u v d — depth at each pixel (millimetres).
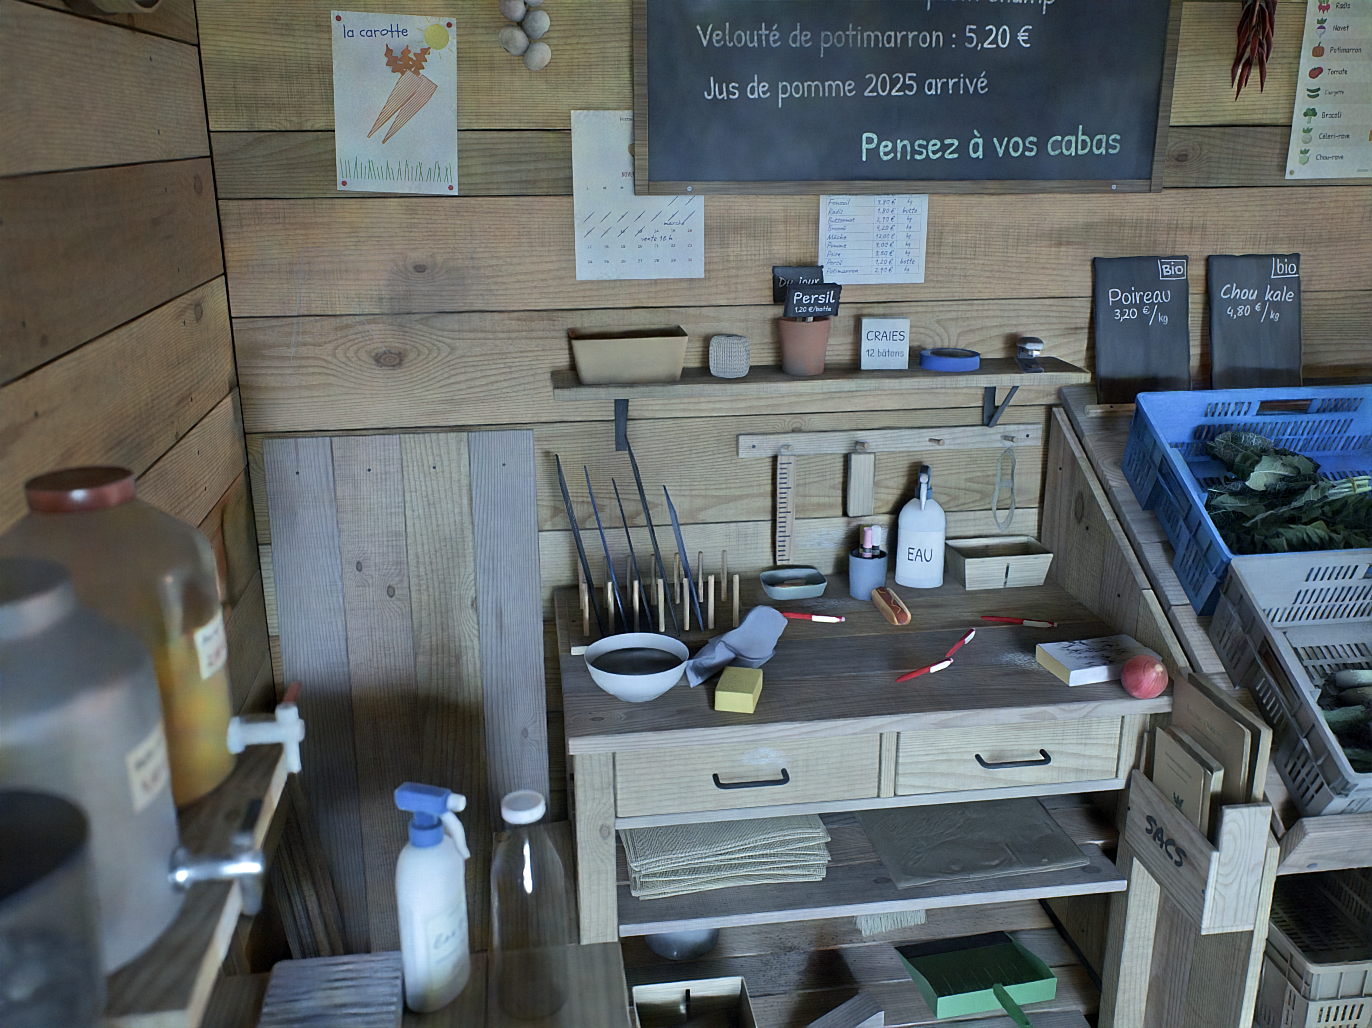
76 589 985
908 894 2072
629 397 2183
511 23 2136
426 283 2246
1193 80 2331
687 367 2352
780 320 2253
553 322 2298
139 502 1071
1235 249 2443
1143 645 2098
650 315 2320
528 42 2088
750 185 2257
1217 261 2436
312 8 2086
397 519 2318
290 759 1145
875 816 2275
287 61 2105
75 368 1443
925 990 2342
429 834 1244
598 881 1954
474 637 2383
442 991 1278
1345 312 2516
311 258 2205
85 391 1472
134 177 1700
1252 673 1924
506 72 2159
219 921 926
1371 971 2056
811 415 2424
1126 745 2018
